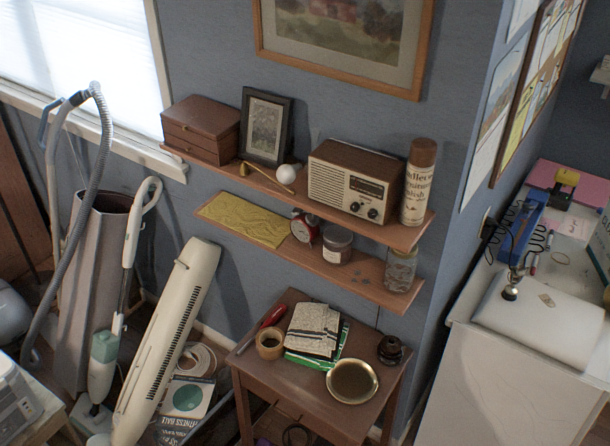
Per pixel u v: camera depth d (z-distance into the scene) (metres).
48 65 2.207
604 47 2.465
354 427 1.599
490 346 1.817
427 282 1.618
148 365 2.080
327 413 1.634
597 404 1.683
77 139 2.388
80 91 2.070
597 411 1.695
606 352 1.771
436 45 1.193
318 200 1.453
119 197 2.382
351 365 1.762
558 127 2.800
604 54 2.481
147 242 2.557
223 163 1.603
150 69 1.833
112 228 2.154
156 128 2.014
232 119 1.599
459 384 1.973
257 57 1.513
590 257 2.112
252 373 1.741
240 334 2.532
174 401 2.250
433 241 1.514
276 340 1.841
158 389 2.125
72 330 2.253
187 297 2.080
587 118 2.689
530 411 1.842
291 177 1.496
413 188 1.307
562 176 2.266
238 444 2.303
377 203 1.342
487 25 1.106
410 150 1.267
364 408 1.646
